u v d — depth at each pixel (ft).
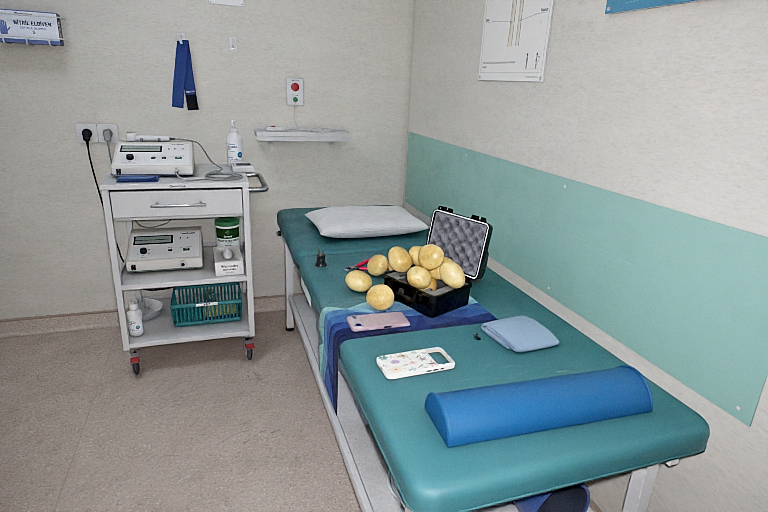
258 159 8.220
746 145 3.248
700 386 3.662
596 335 4.669
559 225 5.062
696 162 3.592
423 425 3.097
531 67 5.319
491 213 6.303
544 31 5.078
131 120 7.456
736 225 3.343
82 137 7.296
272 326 8.527
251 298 7.165
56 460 5.412
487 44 6.123
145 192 6.280
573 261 4.895
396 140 8.873
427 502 2.625
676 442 3.136
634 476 3.692
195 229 7.592
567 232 4.952
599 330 4.628
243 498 5.043
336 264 5.710
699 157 3.567
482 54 6.249
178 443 5.744
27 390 6.548
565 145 4.915
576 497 4.091
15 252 7.520
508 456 2.873
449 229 5.040
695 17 3.530
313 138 8.037
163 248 7.159
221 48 7.534
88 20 6.905
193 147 7.445
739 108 3.276
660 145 3.872
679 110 3.696
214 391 6.713
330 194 8.800
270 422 6.166
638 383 3.347
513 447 2.945
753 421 3.317
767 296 3.172
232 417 6.223
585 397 3.202
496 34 5.920
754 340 3.267
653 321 4.027
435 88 7.657
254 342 7.990
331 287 5.075
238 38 7.564
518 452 2.908
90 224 7.726
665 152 3.833
